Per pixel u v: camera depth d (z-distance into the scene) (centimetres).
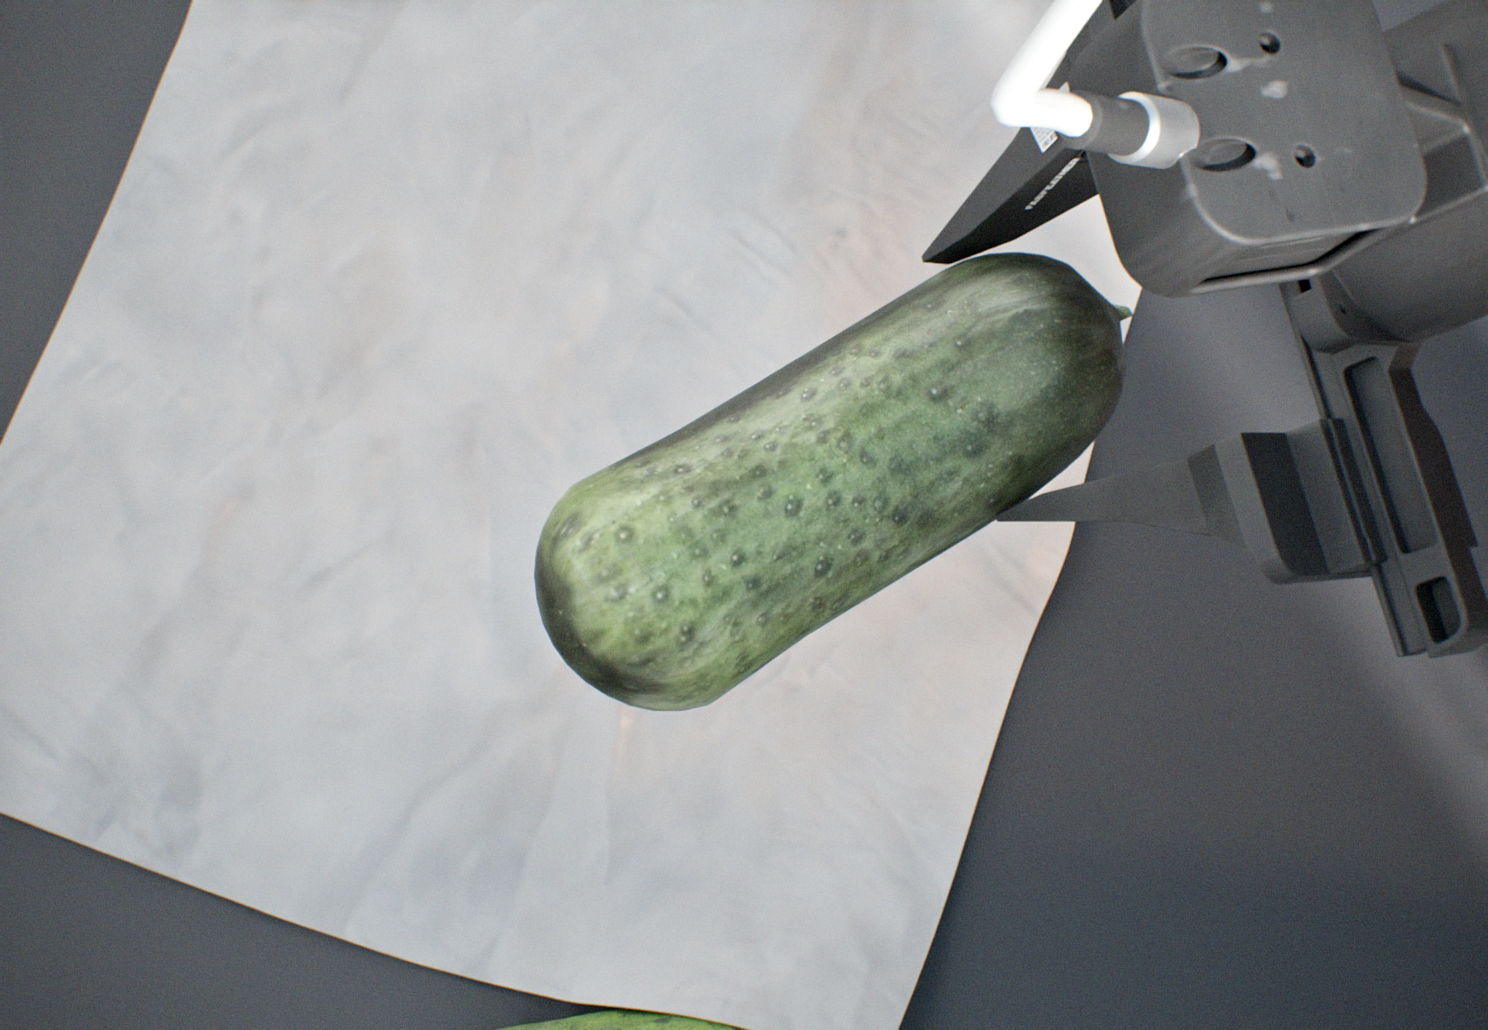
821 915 84.5
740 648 53.6
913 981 83.3
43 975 86.0
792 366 55.6
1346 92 42.6
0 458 89.4
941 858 86.2
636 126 91.5
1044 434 54.6
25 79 92.7
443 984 86.0
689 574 52.7
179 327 90.0
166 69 92.5
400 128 91.7
